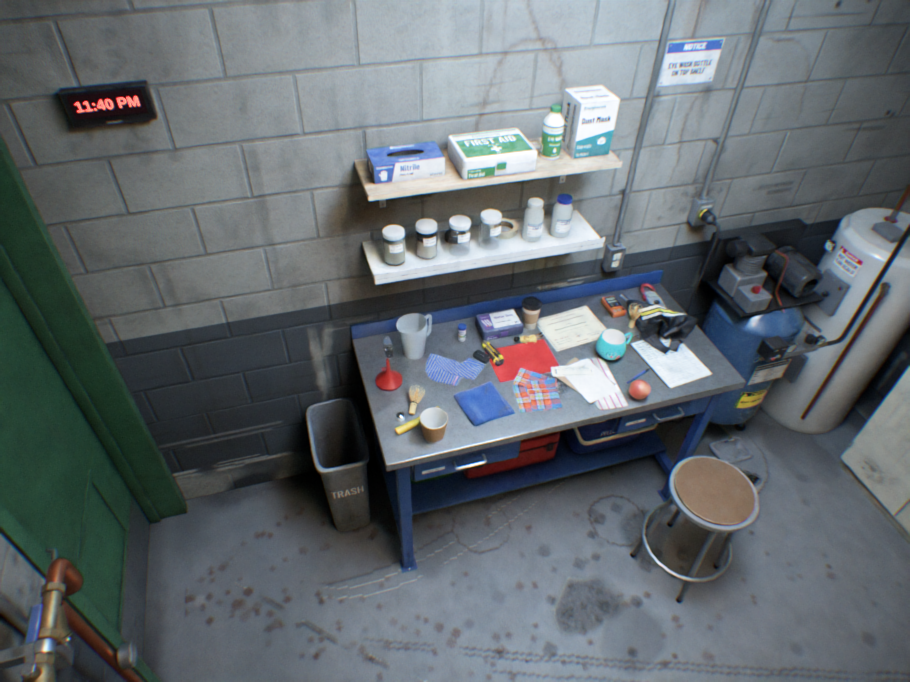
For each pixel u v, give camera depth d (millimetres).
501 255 2285
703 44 2208
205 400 2685
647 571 2861
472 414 2342
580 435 2928
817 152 2731
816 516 3082
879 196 3055
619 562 2892
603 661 2568
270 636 2622
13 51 1633
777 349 2673
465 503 3114
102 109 1762
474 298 2734
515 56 2045
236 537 2956
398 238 2172
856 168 2871
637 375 2522
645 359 2598
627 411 2410
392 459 2213
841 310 2938
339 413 2918
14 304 2007
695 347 2664
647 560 2900
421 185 2010
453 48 1970
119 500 2634
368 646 2599
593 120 2076
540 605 2739
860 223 2861
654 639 2635
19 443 1865
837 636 2648
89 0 1607
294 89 1915
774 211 2909
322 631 2641
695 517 2398
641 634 2650
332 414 2909
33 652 1100
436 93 2054
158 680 2158
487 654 2583
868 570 2872
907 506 2909
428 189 2007
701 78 2302
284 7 1753
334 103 1980
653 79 2224
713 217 2651
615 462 3069
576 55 2103
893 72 2545
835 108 2588
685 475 2526
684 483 2498
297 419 2935
